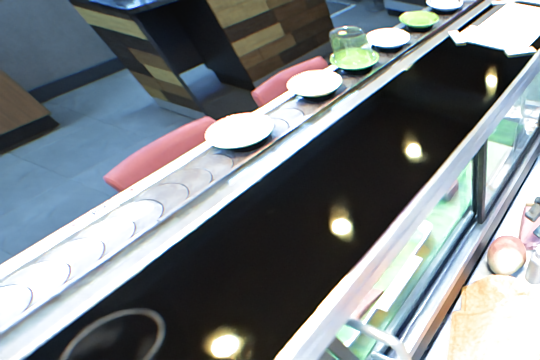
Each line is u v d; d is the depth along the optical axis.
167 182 0.647
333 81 0.862
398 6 3.903
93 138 2.442
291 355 0.206
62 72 2.743
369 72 0.941
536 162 0.835
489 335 0.513
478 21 0.539
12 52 2.490
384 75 0.422
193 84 2.943
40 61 2.621
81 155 2.325
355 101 0.383
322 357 0.285
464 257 0.519
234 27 2.522
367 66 0.898
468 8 0.605
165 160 1.090
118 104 2.719
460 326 0.554
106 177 0.969
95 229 0.572
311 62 1.447
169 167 0.667
